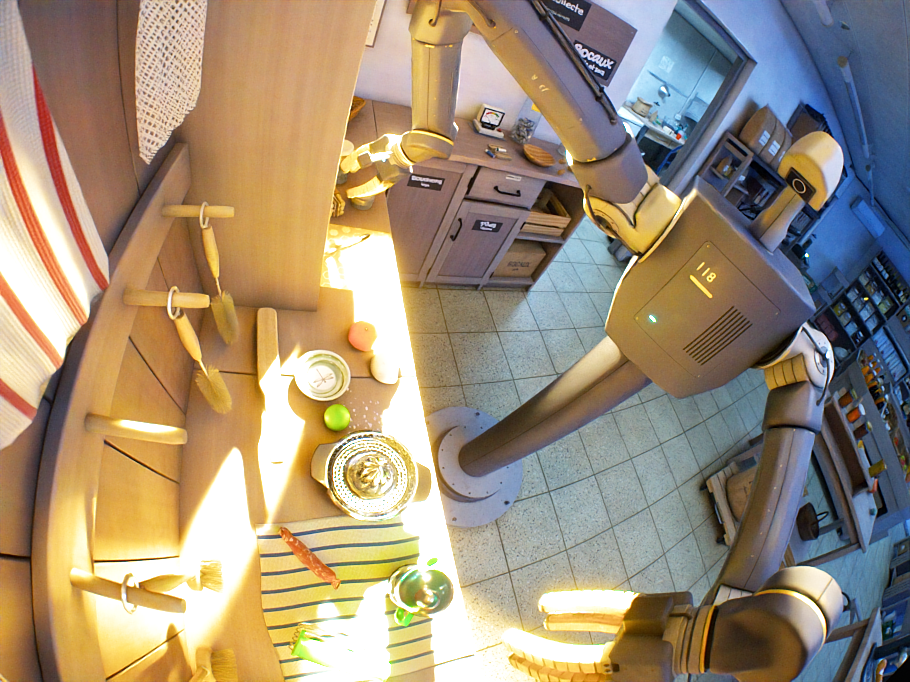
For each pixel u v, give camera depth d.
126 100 0.227
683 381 0.506
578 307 2.285
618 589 0.955
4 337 0.063
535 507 1.235
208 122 0.365
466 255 1.834
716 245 0.417
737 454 1.648
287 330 0.619
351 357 0.624
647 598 0.157
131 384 0.269
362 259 0.809
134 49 0.215
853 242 3.342
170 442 0.178
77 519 0.112
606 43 1.443
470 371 1.685
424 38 0.444
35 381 0.078
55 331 0.095
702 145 2.129
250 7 0.287
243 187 0.442
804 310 0.339
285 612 0.282
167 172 0.326
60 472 0.113
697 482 1.447
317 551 0.366
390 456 0.474
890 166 1.530
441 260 1.814
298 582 0.322
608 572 1.022
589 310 2.298
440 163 1.390
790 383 0.365
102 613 0.093
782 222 0.366
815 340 0.346
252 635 0.239
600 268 2.724
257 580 0.305
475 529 1.117
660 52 3.992
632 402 1.803
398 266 1.796
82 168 0.181
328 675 0.223
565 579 0.990
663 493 1.372
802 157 0.284
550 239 1.898
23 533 0.065
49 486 0.100
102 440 0.175
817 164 0.264
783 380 0.381
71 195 0.107
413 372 0.642
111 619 0.098
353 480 0.416
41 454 0.110
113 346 0.216
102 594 0.081
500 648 0.736
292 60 0.341
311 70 0.354
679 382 0.511
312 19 0.314
